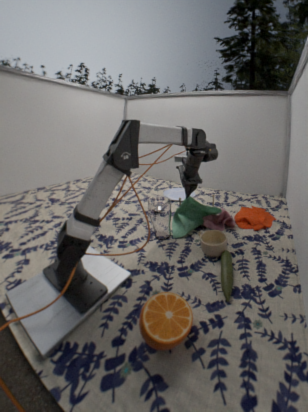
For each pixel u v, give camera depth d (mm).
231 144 1044
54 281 158
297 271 346
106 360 90
